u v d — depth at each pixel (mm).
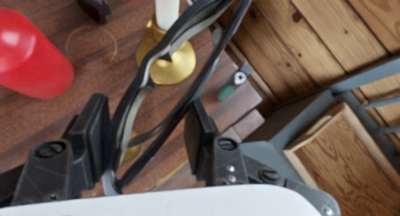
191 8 97
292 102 938
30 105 239
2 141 226
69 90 251
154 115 267
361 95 711
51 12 265
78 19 271
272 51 927
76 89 253
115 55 272
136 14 289
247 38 1013
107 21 279
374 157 664
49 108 243
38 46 182
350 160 646
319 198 78
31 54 176
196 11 98
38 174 60
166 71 272
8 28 166
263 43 943
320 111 667
